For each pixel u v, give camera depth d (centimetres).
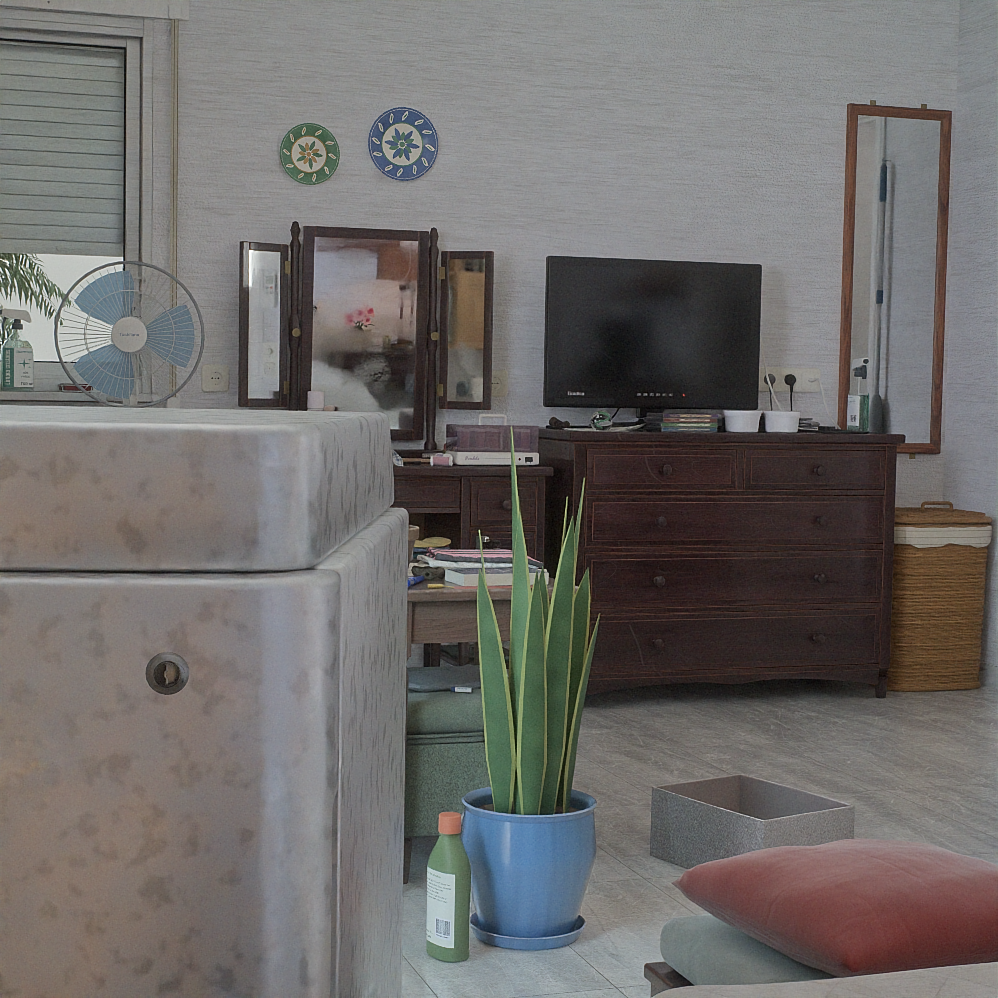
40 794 107.3
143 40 541.3
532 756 314.5
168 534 110.1
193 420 119.5
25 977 107.9
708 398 579.5
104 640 107.1
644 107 592.3
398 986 170.4
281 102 555.1
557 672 315.7
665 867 372.7
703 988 136.4
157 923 108.6
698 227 601.2
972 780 461.5
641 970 306.7
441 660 583.5
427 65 568.6
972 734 523.5
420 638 347.3
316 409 546.9
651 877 364.9
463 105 573.1
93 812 107.7
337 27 558.9
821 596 571.0
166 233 546.9
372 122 564.4
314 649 110.5
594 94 586.6
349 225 564.3
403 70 566.3
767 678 568.1
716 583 559.3
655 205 595.9
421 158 568.6
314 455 113.6
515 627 316.6
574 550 312.7
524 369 585.5
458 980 299.9
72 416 124.6
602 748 493.6
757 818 390.0
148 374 512.9
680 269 573.4
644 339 571.1
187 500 110.1
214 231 551.4
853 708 562.6
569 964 309.2
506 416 584.7
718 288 577.9
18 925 107.7
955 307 629.3
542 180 583.1
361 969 133.4
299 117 557.1
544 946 316.4
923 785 454.6
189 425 110.3
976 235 616.7
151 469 109.7
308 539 113.3
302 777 110.4
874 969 158.8
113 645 107.1
